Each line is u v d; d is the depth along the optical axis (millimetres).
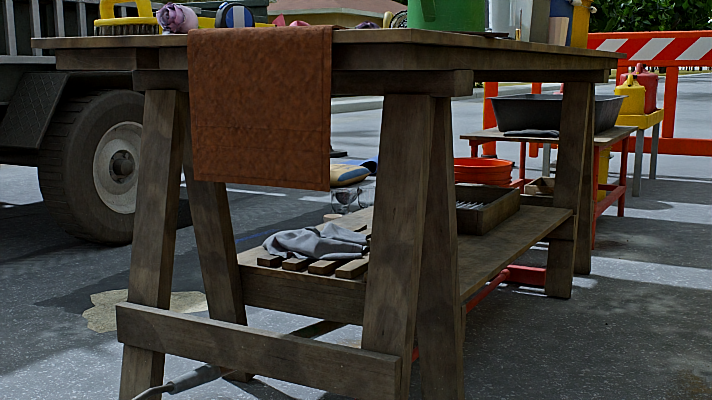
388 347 1236
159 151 1484
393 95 1247
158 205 1480
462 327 1479
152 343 1448
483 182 2909
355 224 2157
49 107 2711
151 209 1488
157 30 1335
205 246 1678
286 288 1665
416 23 1412
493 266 1700
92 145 2926
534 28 1926
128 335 1477
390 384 1205
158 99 1489
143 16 1314
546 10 1948
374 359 1211
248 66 1108
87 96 2977
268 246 1748
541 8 1928
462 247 1880
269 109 1102
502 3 1770
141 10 1314
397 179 1239
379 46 1042
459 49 1219
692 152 5120
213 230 1648
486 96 5624
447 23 1391
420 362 1504
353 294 1584
